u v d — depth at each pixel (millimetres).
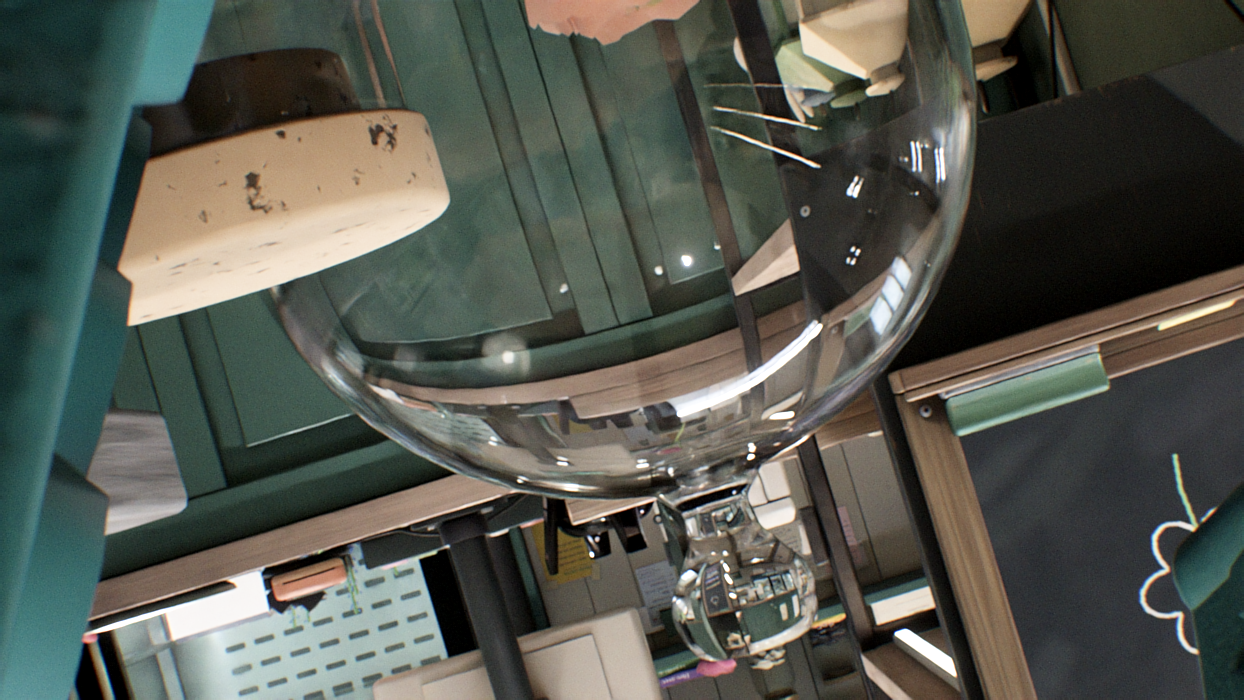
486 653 2715
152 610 2633
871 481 5043
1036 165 1584
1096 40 2275
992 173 1584
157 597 2570
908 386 1511
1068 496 1561
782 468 2896
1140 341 1561
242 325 2601
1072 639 1558
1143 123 1585
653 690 2757
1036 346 1511
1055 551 1560
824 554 2507
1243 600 90
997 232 1583
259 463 2601
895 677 2212
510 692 2707
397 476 2586
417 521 2703
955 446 1559
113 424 499
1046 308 1581
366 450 2587
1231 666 91
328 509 2585
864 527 5039
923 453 1559
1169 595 1558
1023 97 2531
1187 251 1581
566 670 2767
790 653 5031
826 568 5032
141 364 2594
